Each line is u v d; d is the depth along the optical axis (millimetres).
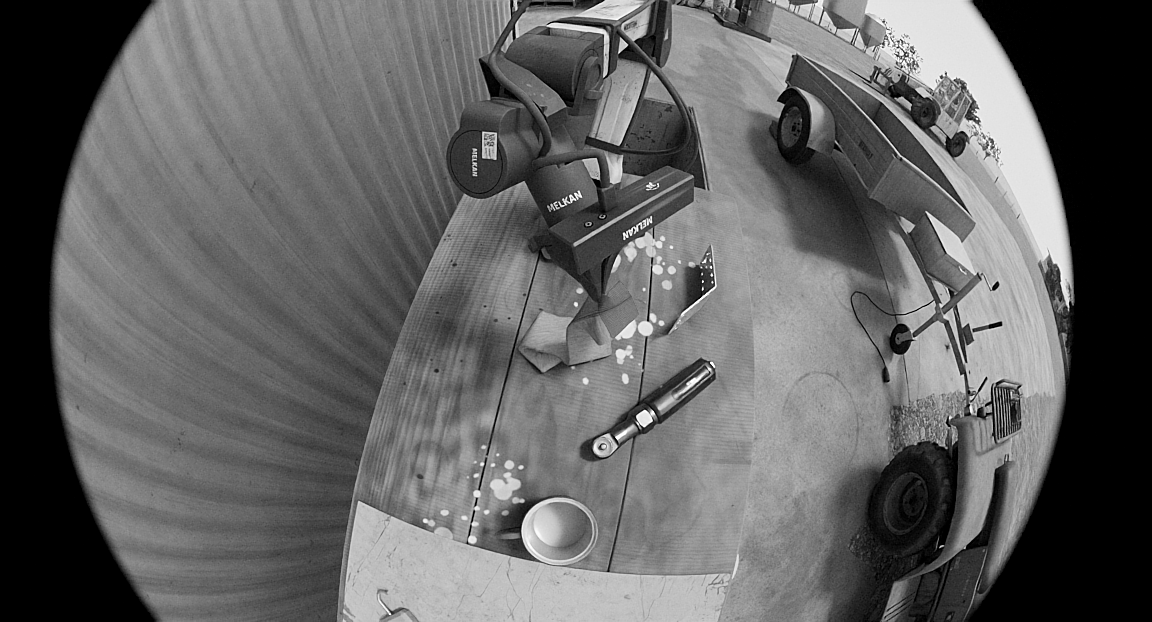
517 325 542
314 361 607
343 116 522
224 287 343
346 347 725
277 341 482
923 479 656
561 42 213
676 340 529
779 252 1706
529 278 583
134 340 150
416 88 745
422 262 1072
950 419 808
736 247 621
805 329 1472
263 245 417
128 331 139
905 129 1550
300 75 359
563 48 210
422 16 623
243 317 388
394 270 898
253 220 376
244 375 393
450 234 632
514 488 424
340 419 704
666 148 1616
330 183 568
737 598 883
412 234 970
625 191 241
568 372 506
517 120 213
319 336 610
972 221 891
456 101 999
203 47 126
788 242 1747
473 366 509
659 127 1520
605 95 412
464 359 514
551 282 580
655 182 243
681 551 373
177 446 216
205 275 295
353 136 576
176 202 204
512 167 219
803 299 1558
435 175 1025
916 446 797
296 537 479
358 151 612
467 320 546
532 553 315
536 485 427
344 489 713
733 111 2510
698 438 454
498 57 225
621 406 481
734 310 554
